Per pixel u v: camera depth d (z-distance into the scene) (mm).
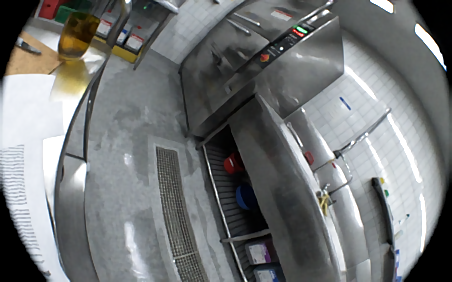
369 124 1015
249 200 1467
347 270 623
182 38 1894
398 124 726
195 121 1423
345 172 1114
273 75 1103
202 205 1197
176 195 1155
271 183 930
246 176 1803
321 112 1448
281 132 977
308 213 705
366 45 1039
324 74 1227
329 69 1176
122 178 790
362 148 1036
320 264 506
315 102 1521
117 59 1281
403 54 431
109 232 508
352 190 1005
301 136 1544
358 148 1069
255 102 1200
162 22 1510
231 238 998
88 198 519
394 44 497
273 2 1173
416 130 500
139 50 1516
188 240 881
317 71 1170
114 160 806
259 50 1076
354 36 1170
